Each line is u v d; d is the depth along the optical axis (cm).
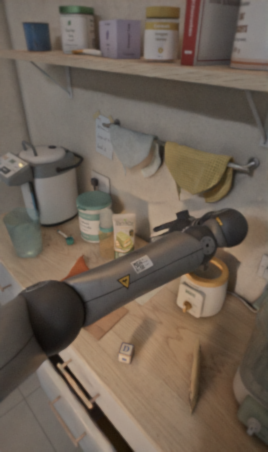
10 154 107.6
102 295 39.8
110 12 82.8
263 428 53.8
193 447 54.9
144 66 56.8
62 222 118.9
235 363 69.3
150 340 74.2
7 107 141.2
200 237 48.5
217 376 66.6
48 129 136.4
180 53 71.7
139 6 75.1
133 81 86.4
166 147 78.5
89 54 77.6
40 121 139.2
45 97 127.2
